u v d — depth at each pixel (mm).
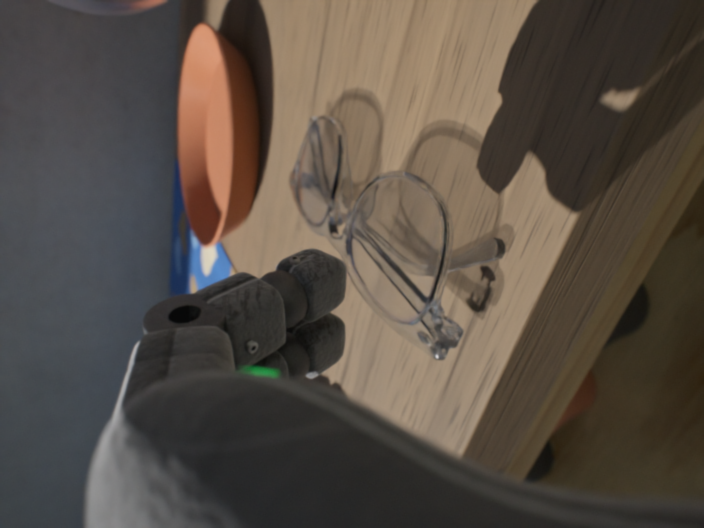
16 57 468
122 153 558
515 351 142
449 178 159
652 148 120
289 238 282
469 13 147
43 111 501
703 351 645
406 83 176
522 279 136
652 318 700
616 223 131
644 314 695
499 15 137
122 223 600
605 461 778
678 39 103
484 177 146
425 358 177
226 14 360
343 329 132
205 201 410
